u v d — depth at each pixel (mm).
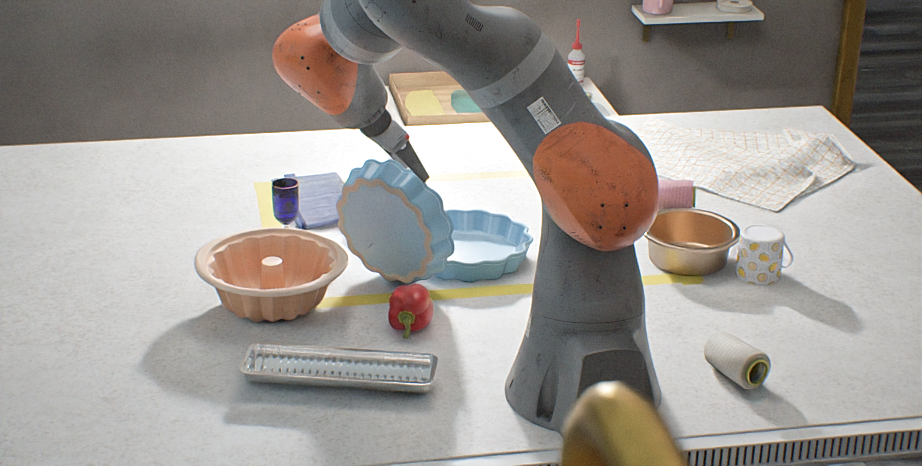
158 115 3899
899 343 2585
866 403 2409
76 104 3848
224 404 2363
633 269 2318
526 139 2149
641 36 4054
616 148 2151
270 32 3863
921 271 2832
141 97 3871
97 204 3016
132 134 3907
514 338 2570
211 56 3861
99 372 2441
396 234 2658
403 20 2039
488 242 2887
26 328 2563
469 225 2924
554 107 2134
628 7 4014
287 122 3971
